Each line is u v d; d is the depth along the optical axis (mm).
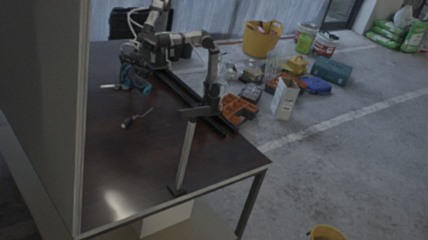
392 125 4220
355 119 4149
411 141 4010
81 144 1108
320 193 2991
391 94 4940
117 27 3751
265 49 4902
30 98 1362
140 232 1981
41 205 2042
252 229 2534
